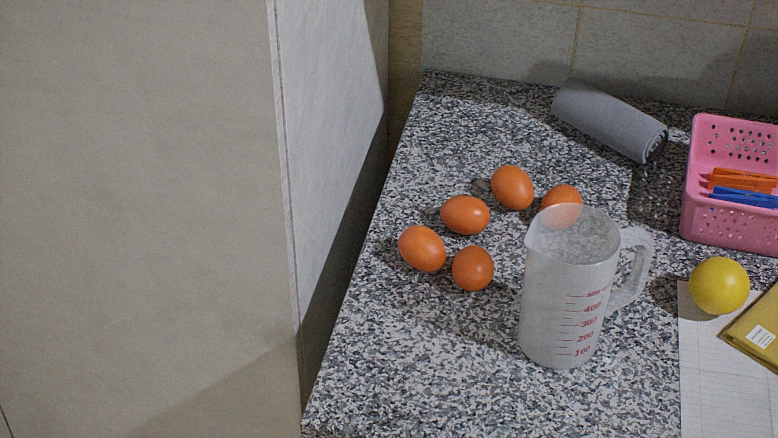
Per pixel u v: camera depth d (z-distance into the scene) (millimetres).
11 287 1158
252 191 968
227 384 1190
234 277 1058
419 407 964
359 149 1271
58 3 870
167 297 1106
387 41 1339
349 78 1151
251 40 850
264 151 931
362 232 1380
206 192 983
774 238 1091
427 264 1069
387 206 1169
